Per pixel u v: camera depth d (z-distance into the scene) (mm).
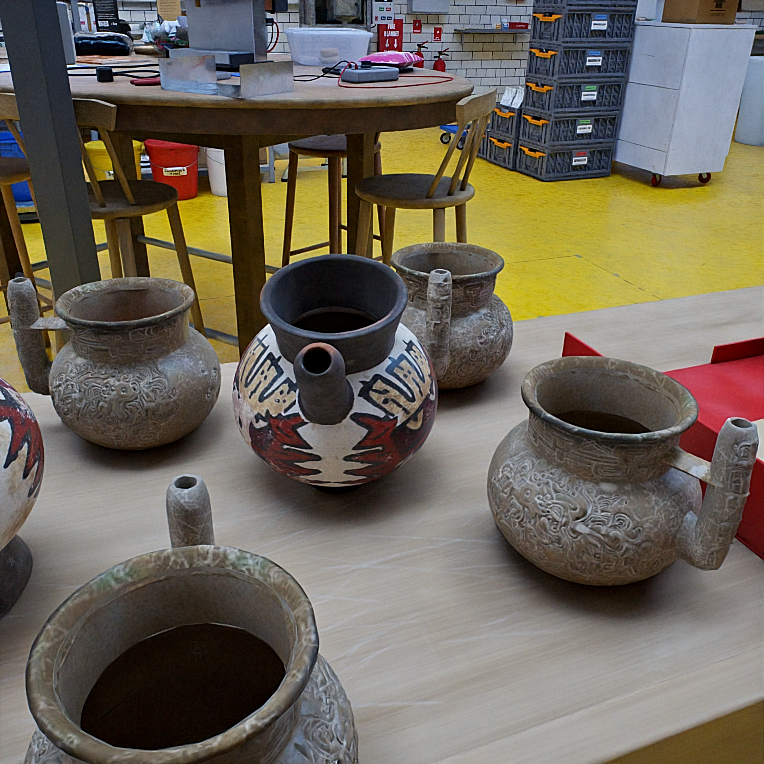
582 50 5234
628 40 5319
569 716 232
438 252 694
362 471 489
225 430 609
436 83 2107
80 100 1734
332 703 291
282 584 293
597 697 383
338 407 455
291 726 268
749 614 437
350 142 2508
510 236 4288
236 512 513
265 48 2400
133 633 302
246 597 304
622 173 5911
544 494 421
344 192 5165
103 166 4618
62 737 228
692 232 4435
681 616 434
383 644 411
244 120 1767
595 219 4656
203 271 3651
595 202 5047
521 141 5760
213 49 2396
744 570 471
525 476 432
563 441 414
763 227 4565
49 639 264
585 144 5574
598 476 413
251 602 303
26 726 361
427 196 2065
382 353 481
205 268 3691
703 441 512
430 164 6083
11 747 351
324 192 5154
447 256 695
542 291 3492
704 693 241
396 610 434
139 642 307
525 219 4624
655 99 5284
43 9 1555
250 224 2101
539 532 422
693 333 806
